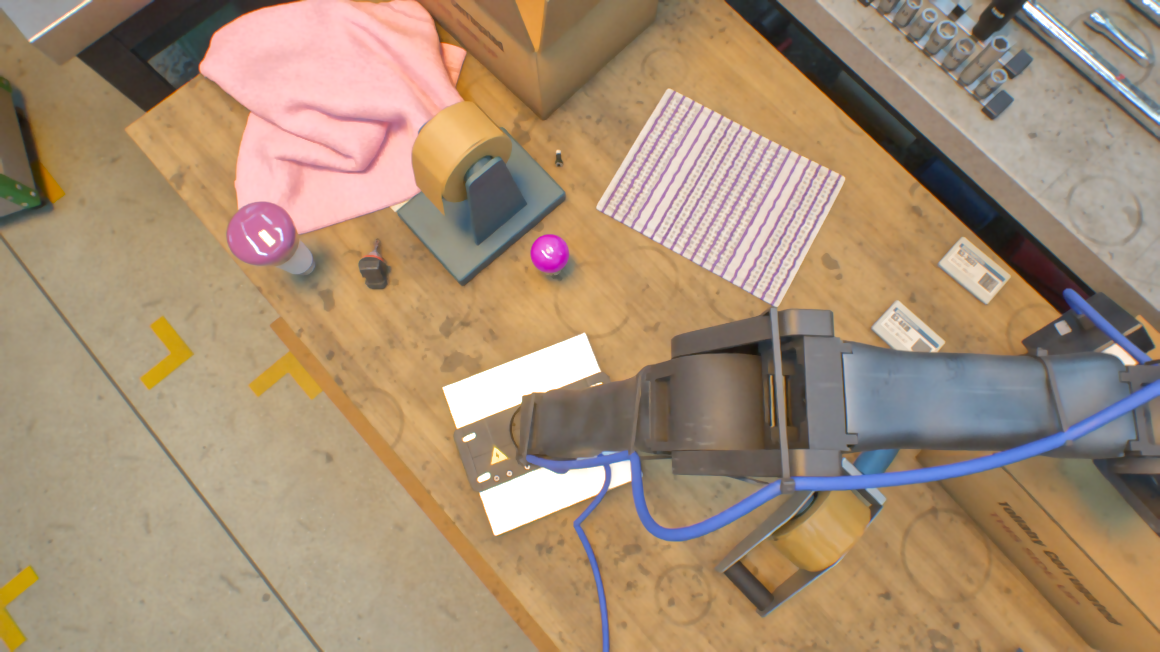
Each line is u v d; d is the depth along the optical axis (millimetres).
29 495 1528
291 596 1488
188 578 1494
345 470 1545
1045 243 765
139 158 1699
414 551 1509
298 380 1585
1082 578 643
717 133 850
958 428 353
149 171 1692
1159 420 374
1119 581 600
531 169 818
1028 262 1435
